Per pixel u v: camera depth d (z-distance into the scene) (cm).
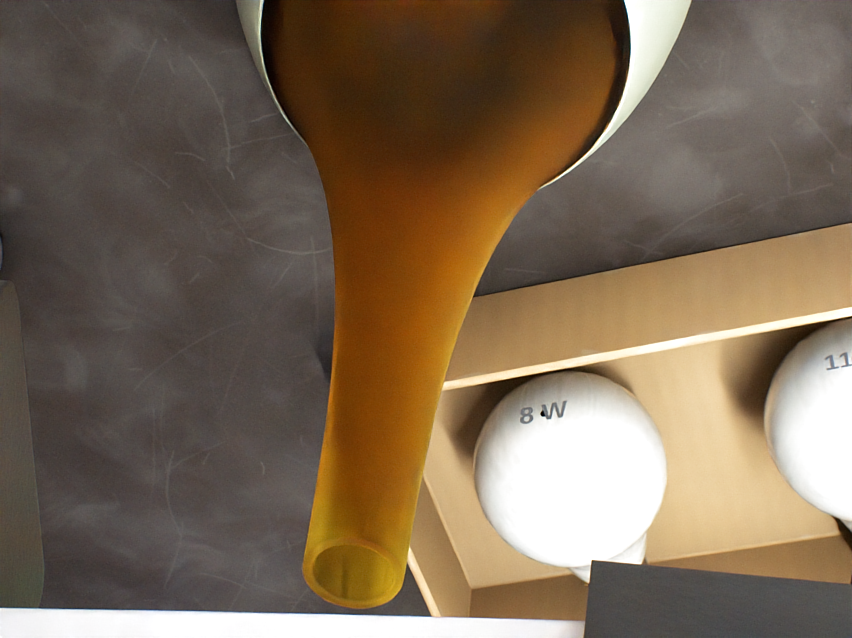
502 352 46.1
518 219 46.8
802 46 42.4
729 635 5.4
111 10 43.8
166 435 53.7
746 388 49.4
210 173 46.8
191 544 57.0
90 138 46.5
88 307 50.5
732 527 53.3
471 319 47.8
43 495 56.2
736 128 44.2
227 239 48.3
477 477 47.5
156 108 45.6
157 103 45.5
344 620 5.7
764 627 5.5
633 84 33.4
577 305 46.7
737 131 44.2
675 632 5.4
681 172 45.2
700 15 42.1
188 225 48.1
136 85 45.2
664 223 46.4
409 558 50.5
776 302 43.9
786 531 53.1
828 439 43.6
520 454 45.9
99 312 50.6
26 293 50.4
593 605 5.6
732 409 50.0
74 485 55.7
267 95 45.0
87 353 51.8
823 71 42.8
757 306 44.0
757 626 5.5
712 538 53.7
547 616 54.2
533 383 47.5
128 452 54.4
